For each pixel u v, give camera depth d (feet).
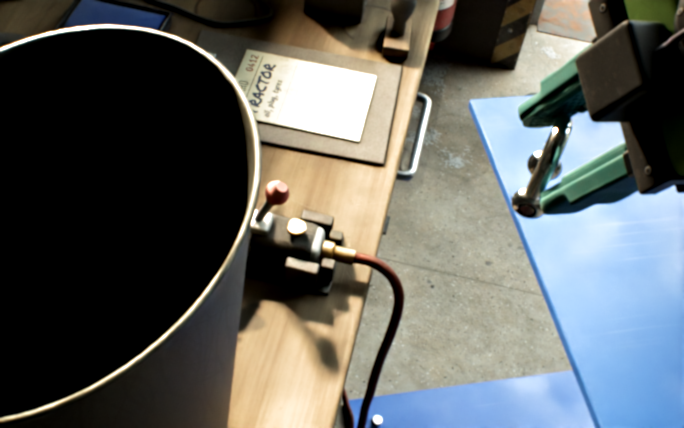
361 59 3.207
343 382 2.370
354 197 2.793
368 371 5.293
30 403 1.883
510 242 6.041
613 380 2.377
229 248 1.888
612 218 2.755
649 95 1.151
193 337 1.400
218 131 1.764
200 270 2.075
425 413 5.096
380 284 5.714
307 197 2.775
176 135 1.866
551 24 7.650
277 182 2.393
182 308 2.124
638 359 2.427
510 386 5.262
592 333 2.469
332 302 2.528
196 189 1.927
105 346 2.035
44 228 1.983
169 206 2.008
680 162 1.167
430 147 6.561
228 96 1.677
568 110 1.508
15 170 1.832
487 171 6.455
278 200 2.387
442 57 7.245
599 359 2.416
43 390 1.911
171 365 1.385
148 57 1.761
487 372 5.363
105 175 1.962
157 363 1.332
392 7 3.142
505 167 2.856
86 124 1.859
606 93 1.191
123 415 1.372
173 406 1.513
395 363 5.346
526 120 1.527
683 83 1.156
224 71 1.673
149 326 2.097
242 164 1.680
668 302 2.563
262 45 3.207
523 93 7.048
